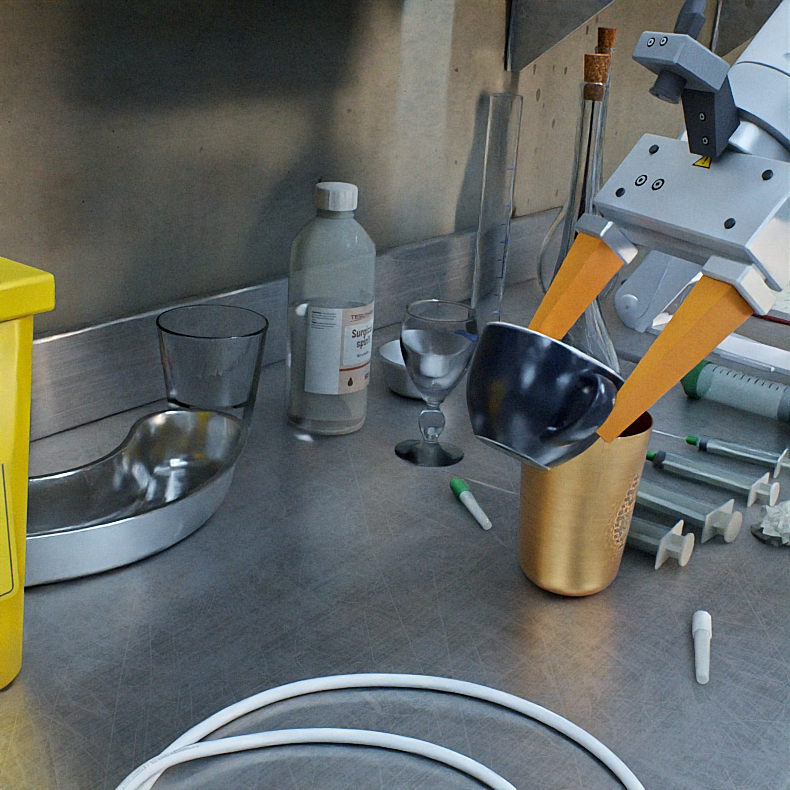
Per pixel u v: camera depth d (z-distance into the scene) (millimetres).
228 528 778
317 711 599
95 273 911
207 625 666
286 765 558
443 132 1234
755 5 1667
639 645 678
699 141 633
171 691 606
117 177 903
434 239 1257
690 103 628
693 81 602
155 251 955
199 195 978
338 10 1054
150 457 841
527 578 743
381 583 724
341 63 1076
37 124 833
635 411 605
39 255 865
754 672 660
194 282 1000
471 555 766
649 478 902
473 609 703
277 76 1014
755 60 630
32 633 647
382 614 690
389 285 1203
